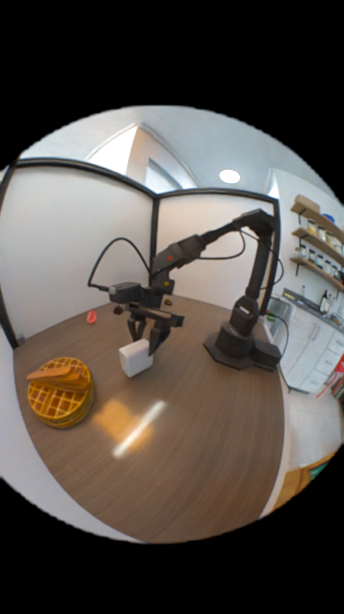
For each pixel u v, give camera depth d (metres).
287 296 0.744
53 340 0.372
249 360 0.330
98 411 0.196
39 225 0.237
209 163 0.570
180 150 0.424
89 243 0.483
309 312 0.492
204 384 0.275
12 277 0.231
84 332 0.439
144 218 0.696
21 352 0.276
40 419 0.124
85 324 0.493
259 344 0.333
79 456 0.103
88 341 0.394
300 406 0.537
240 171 0.508
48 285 0.392
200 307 0.748
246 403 0.212
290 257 0.661
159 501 0.051
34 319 0.371
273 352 0.292
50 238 0.311
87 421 0.171
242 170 0.471
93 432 0.154
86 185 0.281
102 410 0.200
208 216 0.579
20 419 0.097
